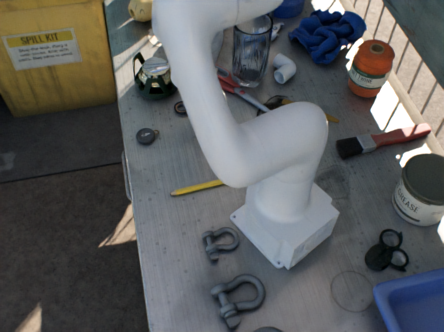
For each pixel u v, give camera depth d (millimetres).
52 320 1645
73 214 1889
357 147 957
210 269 816
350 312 777
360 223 874
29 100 2108
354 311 778
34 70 1986
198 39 567
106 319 1650
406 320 767
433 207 820
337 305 783
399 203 870
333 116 1026
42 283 1721
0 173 1997
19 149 2072
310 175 708
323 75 1100
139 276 1743
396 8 1088
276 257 810
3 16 1761
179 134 989
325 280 808
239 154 604
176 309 774
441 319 769
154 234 853
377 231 865
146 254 830
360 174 938
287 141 628
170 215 876
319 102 1050
